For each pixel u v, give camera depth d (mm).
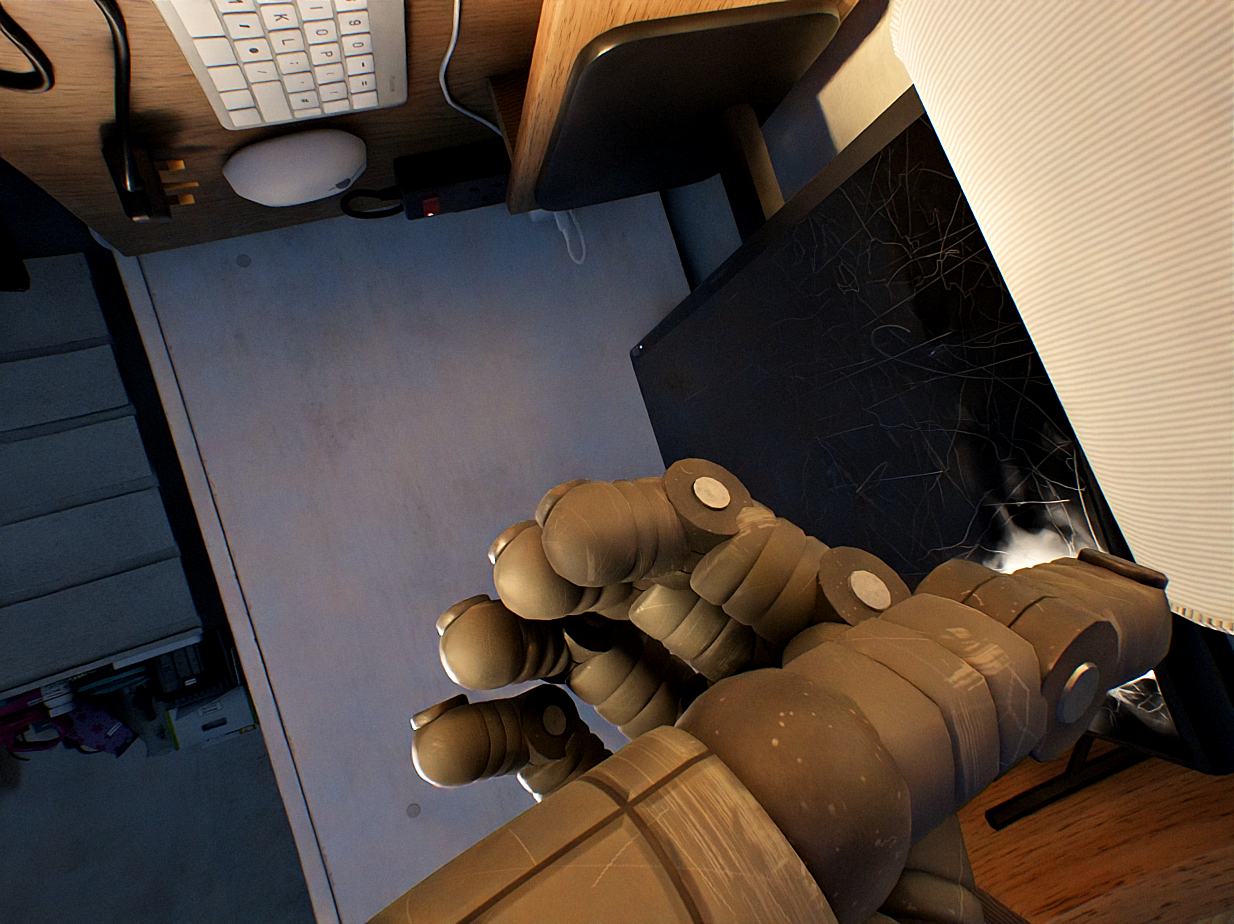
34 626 2052
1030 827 378
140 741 2447
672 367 656
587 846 57
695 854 56
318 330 798
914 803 67
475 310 840
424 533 803
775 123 685
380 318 815
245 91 485
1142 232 150
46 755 2394
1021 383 308
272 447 776
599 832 58
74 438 2101
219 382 770
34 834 2377
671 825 58
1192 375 153
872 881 63
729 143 528
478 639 116
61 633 2063
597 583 102
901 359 372
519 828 61
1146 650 92
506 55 555
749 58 464
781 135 682
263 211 669
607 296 878
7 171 1786
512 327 848
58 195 565
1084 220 161
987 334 317
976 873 356
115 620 2092
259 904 2483
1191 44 136
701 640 120
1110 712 316
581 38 411
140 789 2436
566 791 64
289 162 564
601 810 60
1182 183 142
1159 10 138
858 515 449
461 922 53
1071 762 398
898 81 530
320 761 758
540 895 54
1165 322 153
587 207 883
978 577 88
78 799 2402
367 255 818
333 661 770
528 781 129
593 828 58
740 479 591
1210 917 352
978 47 170
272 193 577
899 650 76
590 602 116
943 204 319
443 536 808
